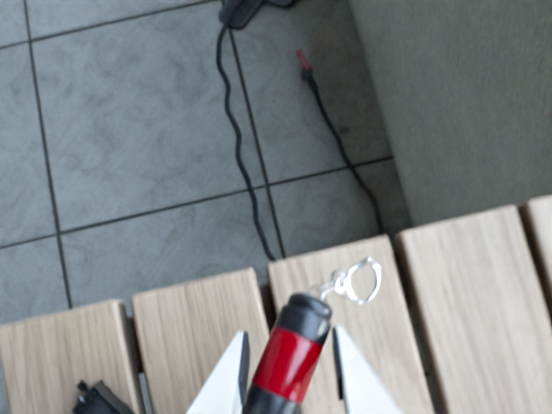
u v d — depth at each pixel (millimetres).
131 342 296
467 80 673
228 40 1115
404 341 285
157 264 1029
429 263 292
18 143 1066
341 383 210
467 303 289
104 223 1044
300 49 1066
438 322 287
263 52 1112
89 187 1055
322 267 291
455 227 296
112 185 1056
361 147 1079
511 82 570
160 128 1078
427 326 287
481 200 713
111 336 284
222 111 1087
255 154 1072
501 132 618
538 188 565
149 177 1060
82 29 1115
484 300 289
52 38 1109
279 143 1078
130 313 1012
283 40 1117
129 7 1123
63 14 1118
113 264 1028
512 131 592
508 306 289
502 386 281
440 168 834
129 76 1097
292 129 1083
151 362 282
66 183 1055
